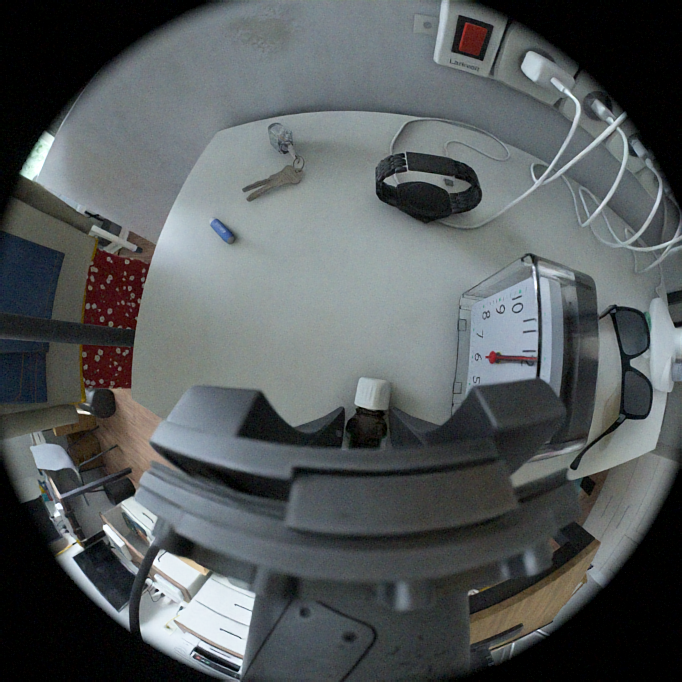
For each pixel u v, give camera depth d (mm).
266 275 165
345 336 155
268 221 169
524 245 143
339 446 118
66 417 170
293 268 163
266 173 175
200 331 169
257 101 166
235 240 171
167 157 241
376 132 166
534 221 142
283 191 170
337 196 164
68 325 107
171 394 169
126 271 469
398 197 147
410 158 106
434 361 147
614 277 123
